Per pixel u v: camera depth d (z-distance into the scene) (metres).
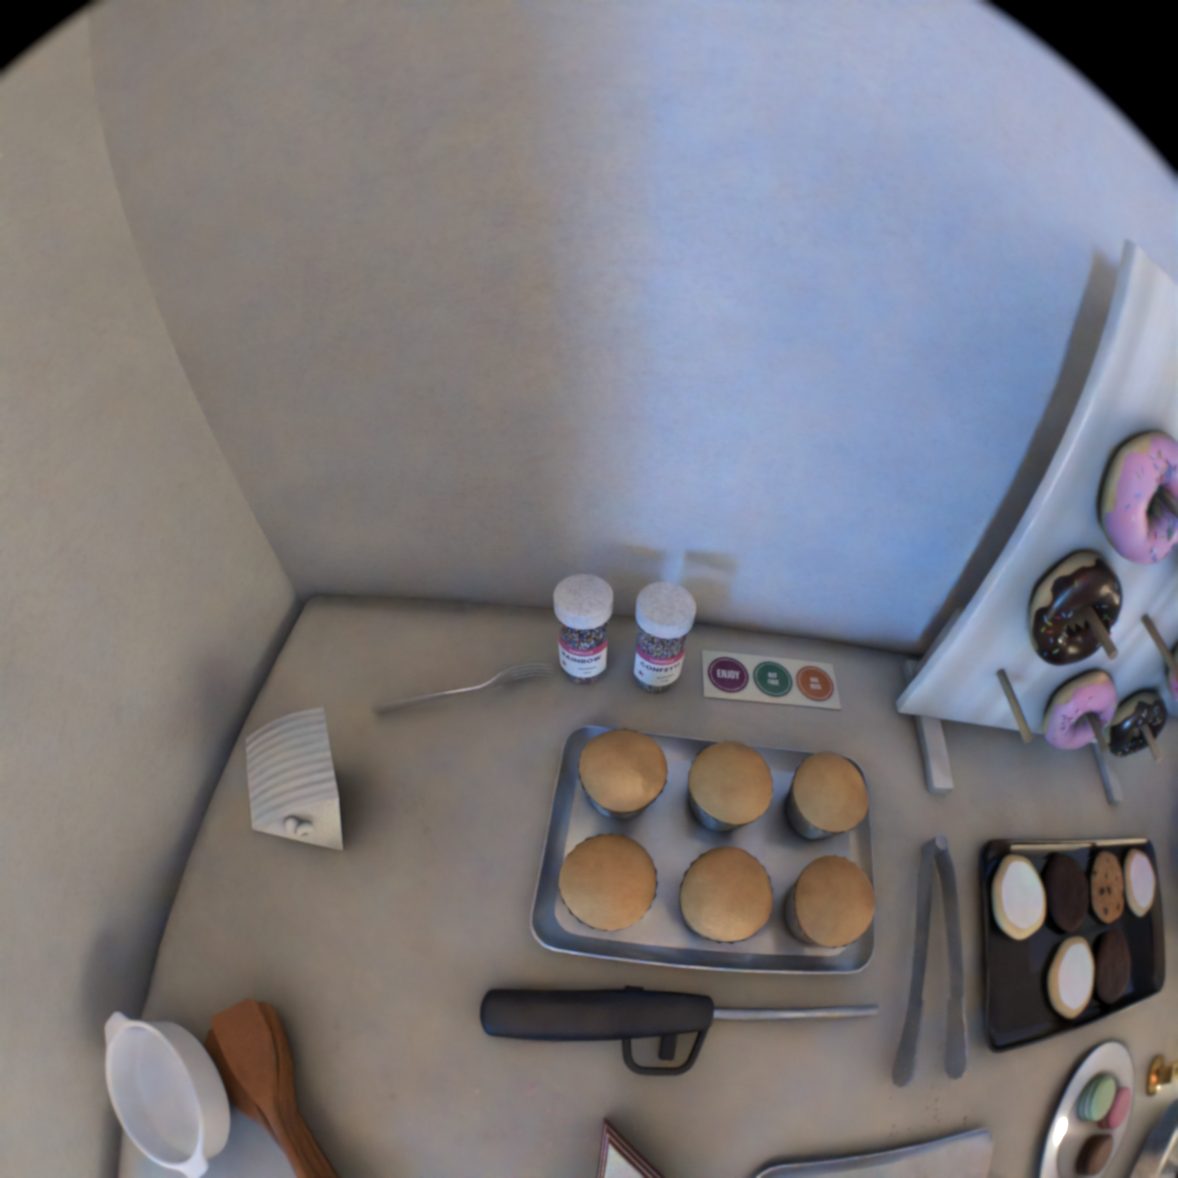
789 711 0.400
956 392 0.217
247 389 0.322
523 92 0.133
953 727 0.373
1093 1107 0.130
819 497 0.326
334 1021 0.295
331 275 0.242
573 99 0.135
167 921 0.343
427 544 0.453
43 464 0.202
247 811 0.389
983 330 0.173
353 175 0.179
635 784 0.325
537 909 0.324
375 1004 0.302
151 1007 0.293
